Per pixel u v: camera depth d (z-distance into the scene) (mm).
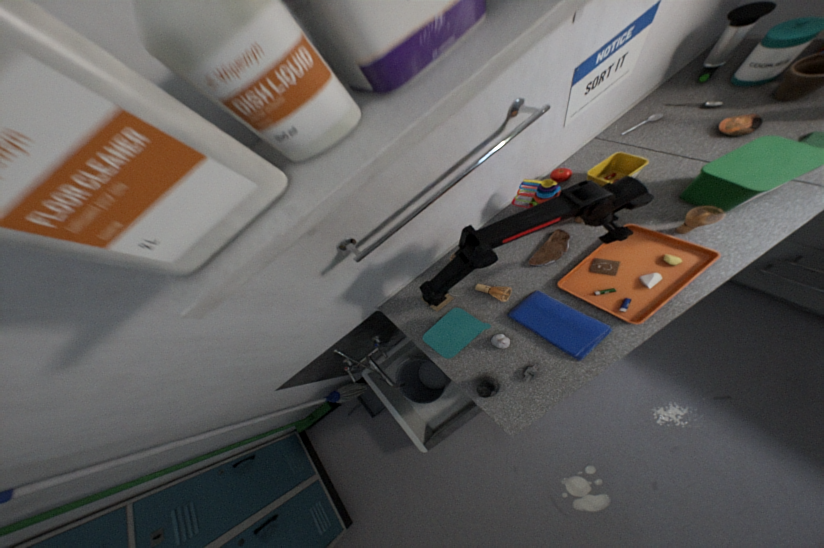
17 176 155
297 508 1329
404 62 243
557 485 1216
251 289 555
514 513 1232
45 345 398
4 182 153
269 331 711
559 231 822
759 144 601
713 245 671
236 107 213
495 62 236
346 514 1481
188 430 878
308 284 653
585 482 1185
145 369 555
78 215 183
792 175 554
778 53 708
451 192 705
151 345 515
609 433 1223
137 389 587
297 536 1227
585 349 668
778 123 730
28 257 310
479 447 1389
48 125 149
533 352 723
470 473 1357
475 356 775
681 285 648
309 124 242
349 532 1451
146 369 556
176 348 560
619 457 1178
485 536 1236
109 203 188
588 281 743
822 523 922
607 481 1161
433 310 887
